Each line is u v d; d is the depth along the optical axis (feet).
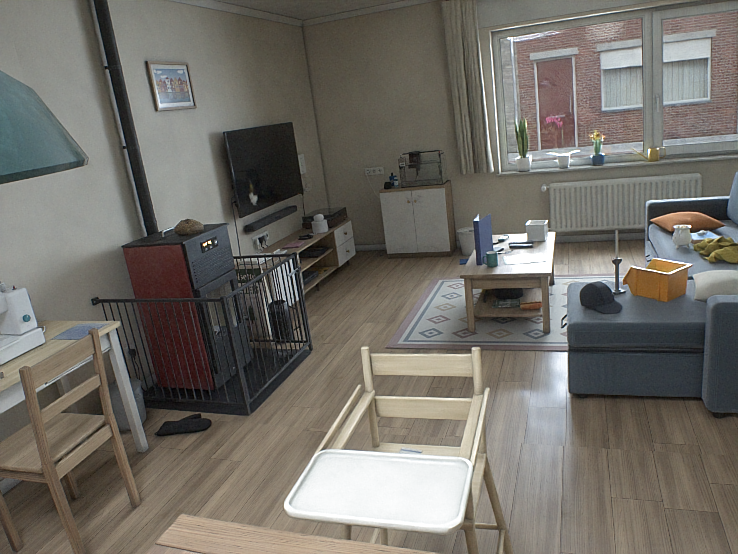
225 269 11.977
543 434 8.801
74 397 7.236
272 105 17.878
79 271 10.695
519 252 13.640
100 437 7.724
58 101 10.294
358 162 20.872
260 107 17.181
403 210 19.441
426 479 4.185
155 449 9.840
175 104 13.392
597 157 18.179
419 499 3.980
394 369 5.622
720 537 6.324
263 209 17.224
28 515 8.399
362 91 20.000
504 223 19.834
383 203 19.596
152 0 12.720
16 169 0.834
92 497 8.676
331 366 12.231
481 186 19.694
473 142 19.154
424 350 12.403
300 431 9.836
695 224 13.108
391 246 19.998
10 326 8.249
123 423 10.499
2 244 9.198
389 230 19.835
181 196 13.608
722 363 8.078
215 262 11.604
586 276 15.605
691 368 8.746
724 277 9.137
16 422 9.335
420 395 10.514
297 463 8.922
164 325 11.446
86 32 10.921
